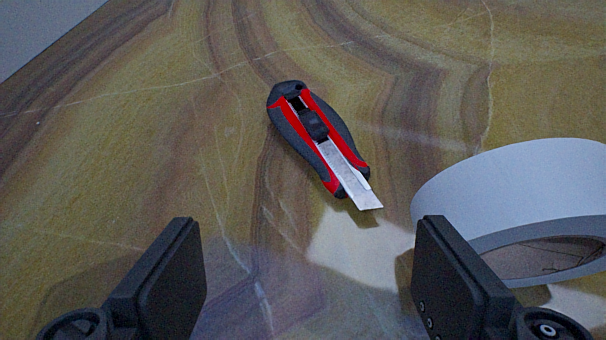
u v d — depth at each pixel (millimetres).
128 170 353
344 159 297
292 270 267
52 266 300
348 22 453
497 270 222
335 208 294
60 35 538
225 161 342
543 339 61
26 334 267
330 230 282
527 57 368
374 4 469
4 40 475
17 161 385
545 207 149
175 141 368
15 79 487
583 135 301
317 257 270
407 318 236
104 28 537
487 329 69
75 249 307
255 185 320
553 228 153
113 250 300
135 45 494
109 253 299
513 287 236
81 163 369
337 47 425
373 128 340
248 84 407
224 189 322
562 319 64
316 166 298
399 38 418
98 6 580
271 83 402
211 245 290
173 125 384
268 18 486
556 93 333
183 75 436
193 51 464
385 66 391
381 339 231
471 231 165
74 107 429
